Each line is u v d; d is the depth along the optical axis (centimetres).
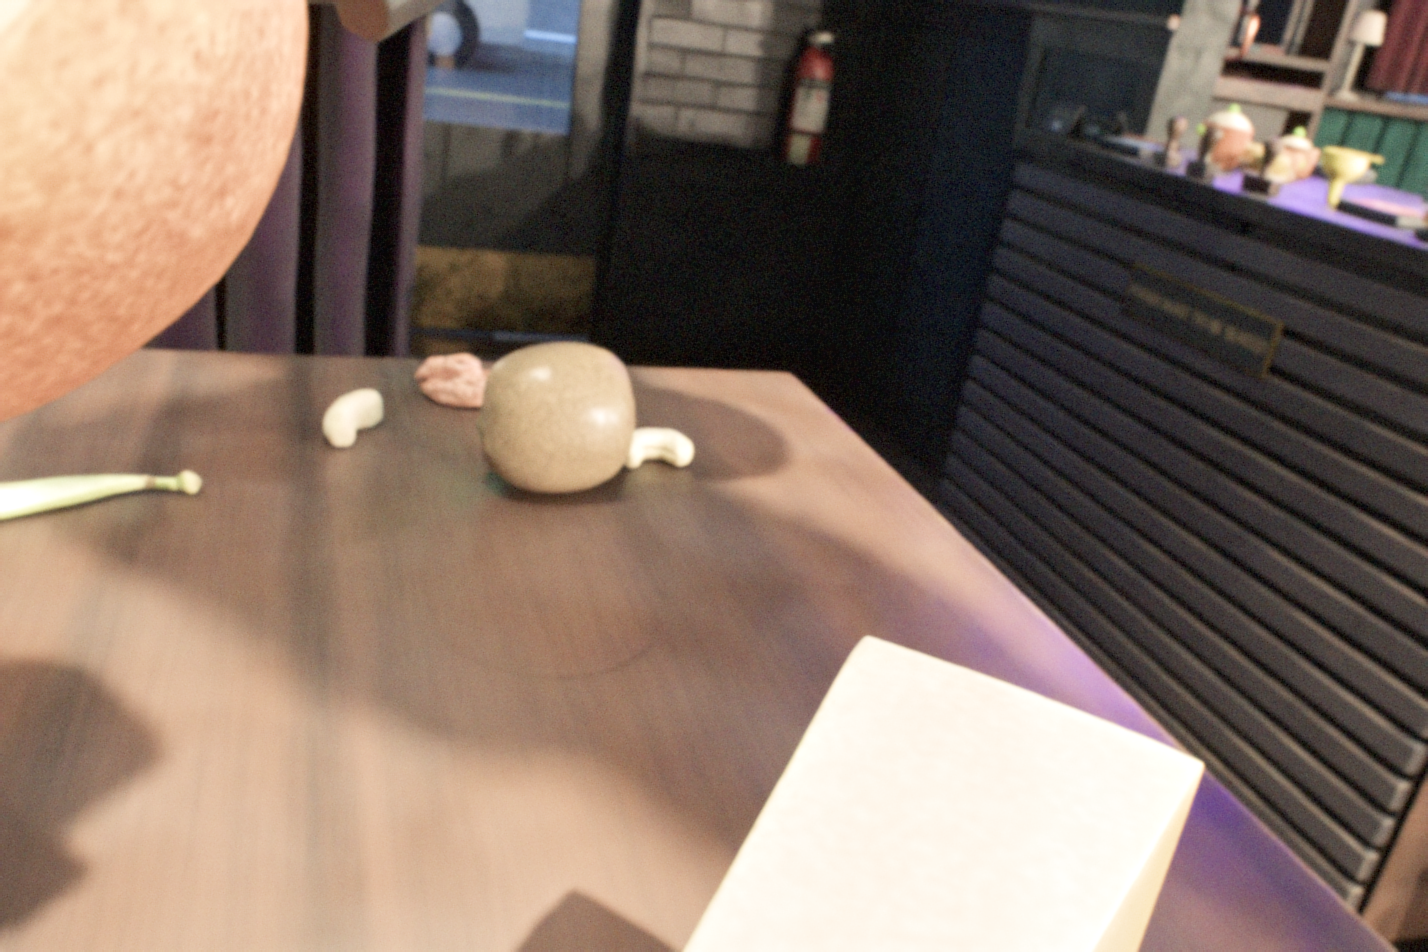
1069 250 191.1
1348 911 23.8
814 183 344.9
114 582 28.5
